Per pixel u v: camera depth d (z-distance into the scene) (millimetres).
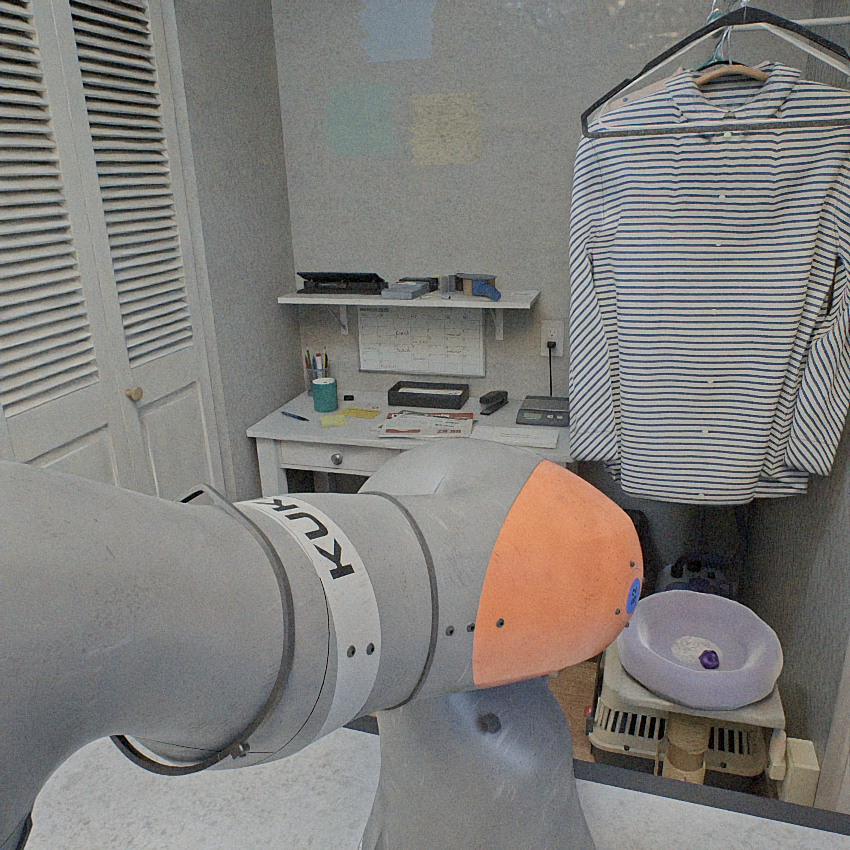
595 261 1274
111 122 1605
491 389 2384
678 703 1303
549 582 442
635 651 1346
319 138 2267
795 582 1592
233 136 2026
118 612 240
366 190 2280
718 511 2303
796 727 1488
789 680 1579
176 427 1924
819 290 1180
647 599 1497
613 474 1405
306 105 2244
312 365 2430
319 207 2343
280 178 2302
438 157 2183
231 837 739
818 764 1310
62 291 1504
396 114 2176
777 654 1325
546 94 2041
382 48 2124
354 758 836
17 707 212
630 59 1952
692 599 1504
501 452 535
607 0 1921
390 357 2440
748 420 1273
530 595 434
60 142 1469
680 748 1451
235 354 2117
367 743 858
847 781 1162
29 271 1418
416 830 586
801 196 1149
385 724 591
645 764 1733
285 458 2200
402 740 578
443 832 571
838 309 1188
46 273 1480
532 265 2212
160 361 1834
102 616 234
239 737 311
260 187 2187
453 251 2267
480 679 437
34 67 1414
